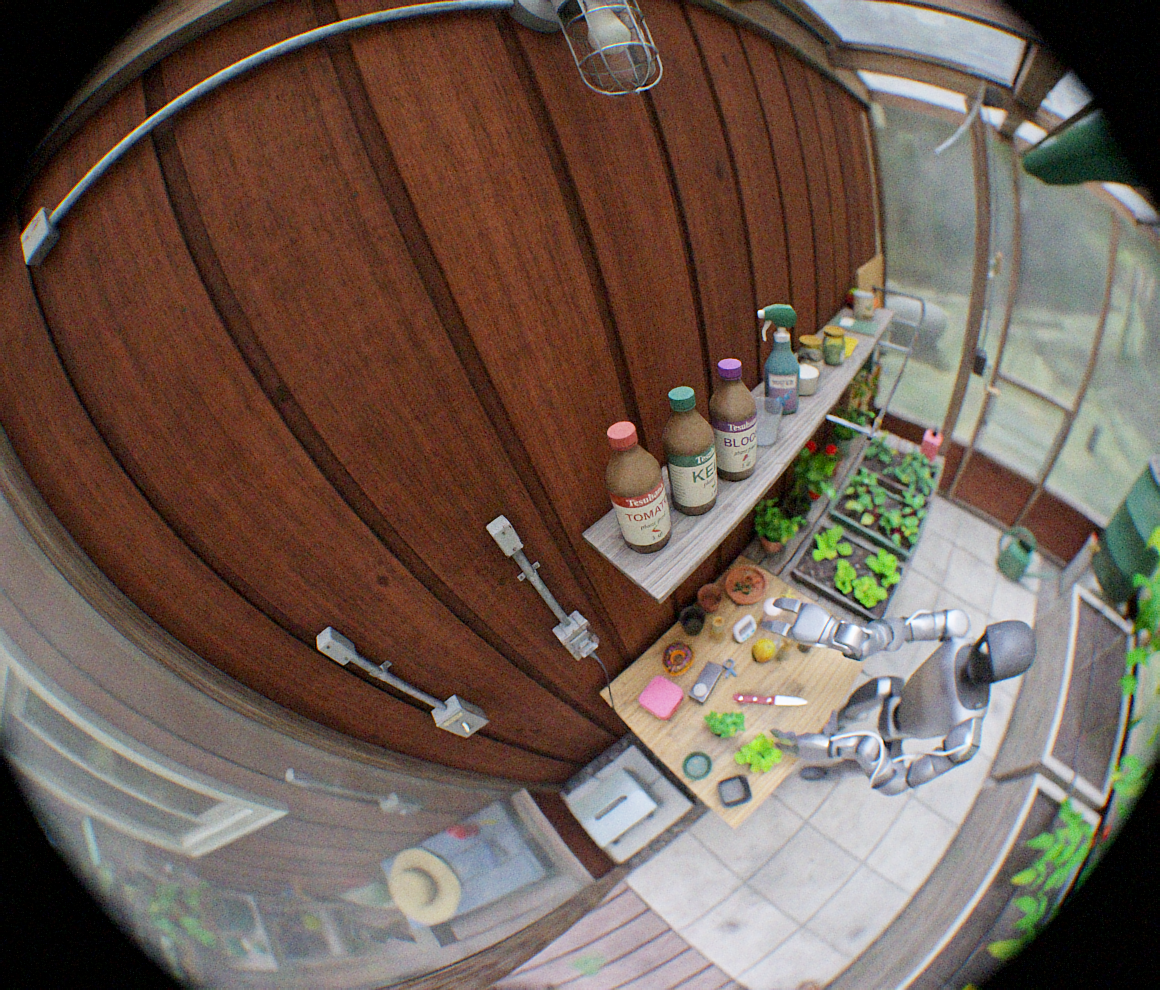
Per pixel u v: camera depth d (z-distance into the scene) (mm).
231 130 121
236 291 222
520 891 950
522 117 301
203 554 288
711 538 577
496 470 515
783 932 508
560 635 733
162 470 222
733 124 466
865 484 1139
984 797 450
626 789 948
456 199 320
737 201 577
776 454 666
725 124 459
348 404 355
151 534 224
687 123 420
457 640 600
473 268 374
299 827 508
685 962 528
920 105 497
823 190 743
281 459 324
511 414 492
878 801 795
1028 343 3258
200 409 239
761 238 652
